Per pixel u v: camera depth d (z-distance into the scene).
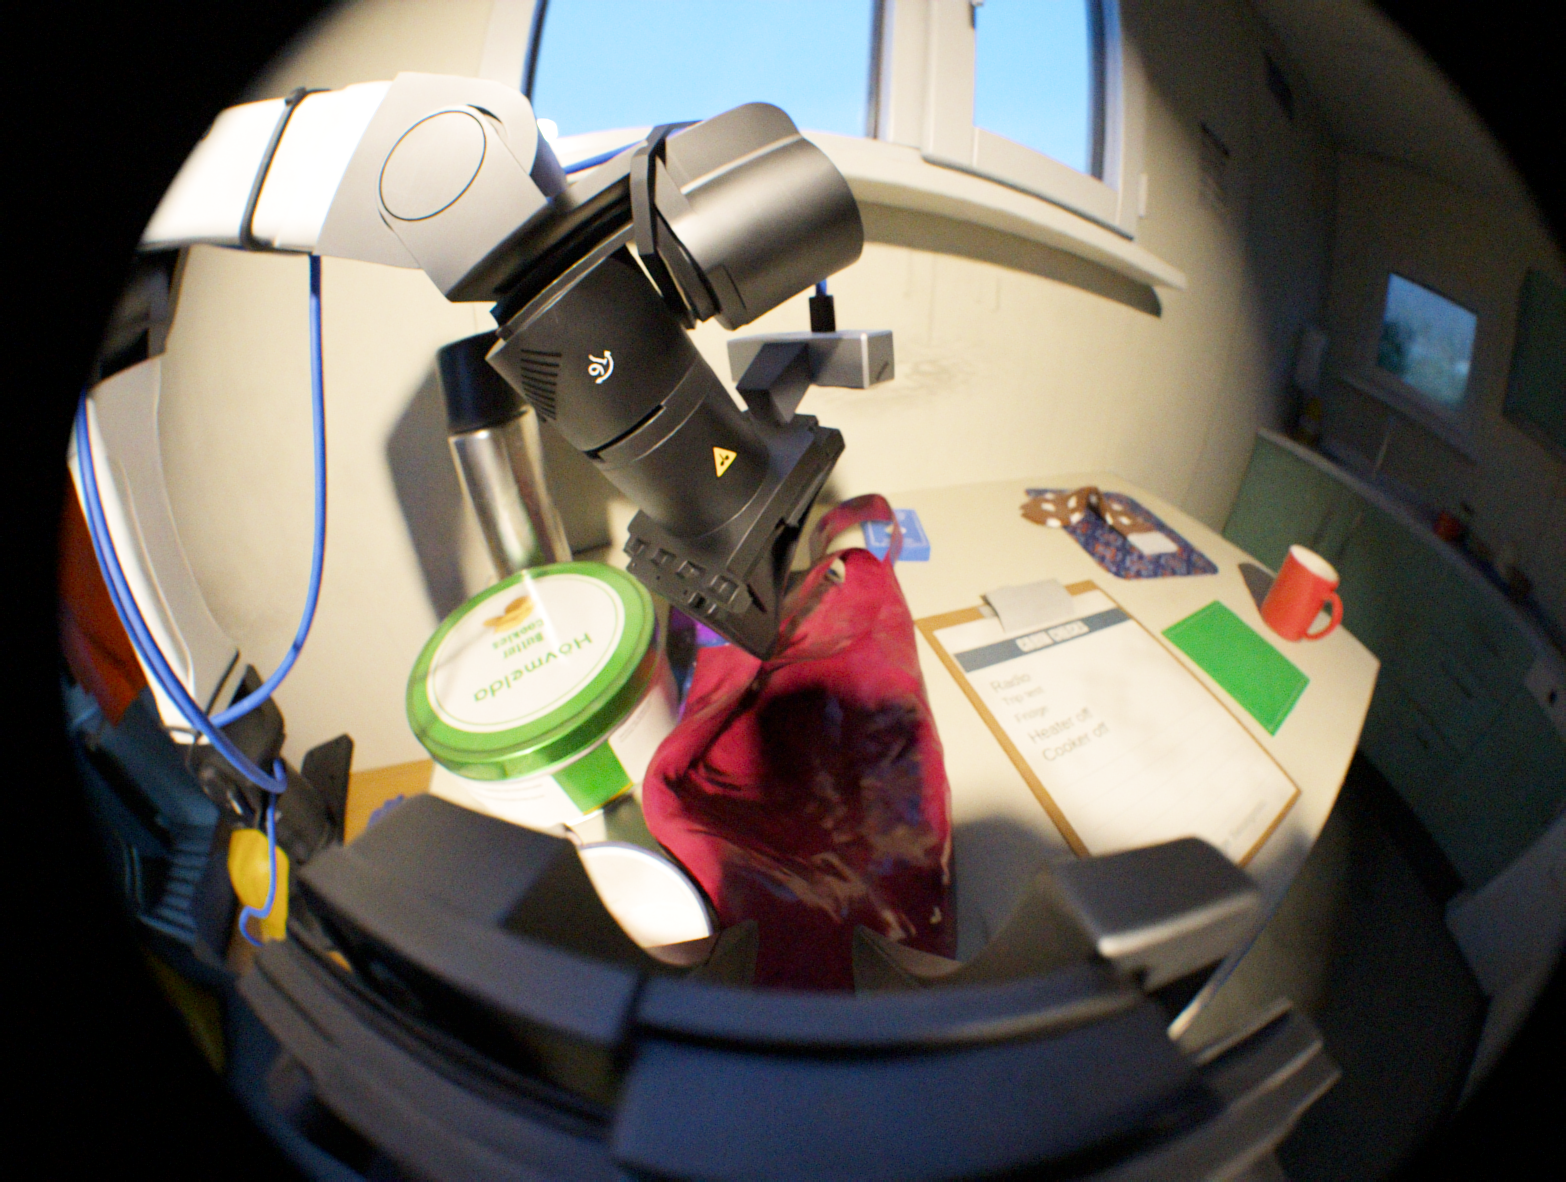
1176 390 0.753
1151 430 0.789
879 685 0.279
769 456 0.181
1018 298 0.511
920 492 0.626
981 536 0.531
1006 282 0.491
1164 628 0.403
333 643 0.344
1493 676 0.333
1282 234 0.591
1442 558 0.509
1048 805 0.251
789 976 0.120
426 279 0.230
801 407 0.497
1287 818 0.218
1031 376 0.597
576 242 0.092
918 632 0.387
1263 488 1.082
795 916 0.138
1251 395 0.909
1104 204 0.424
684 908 0.194
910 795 0.219
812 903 0.146
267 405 0.169
